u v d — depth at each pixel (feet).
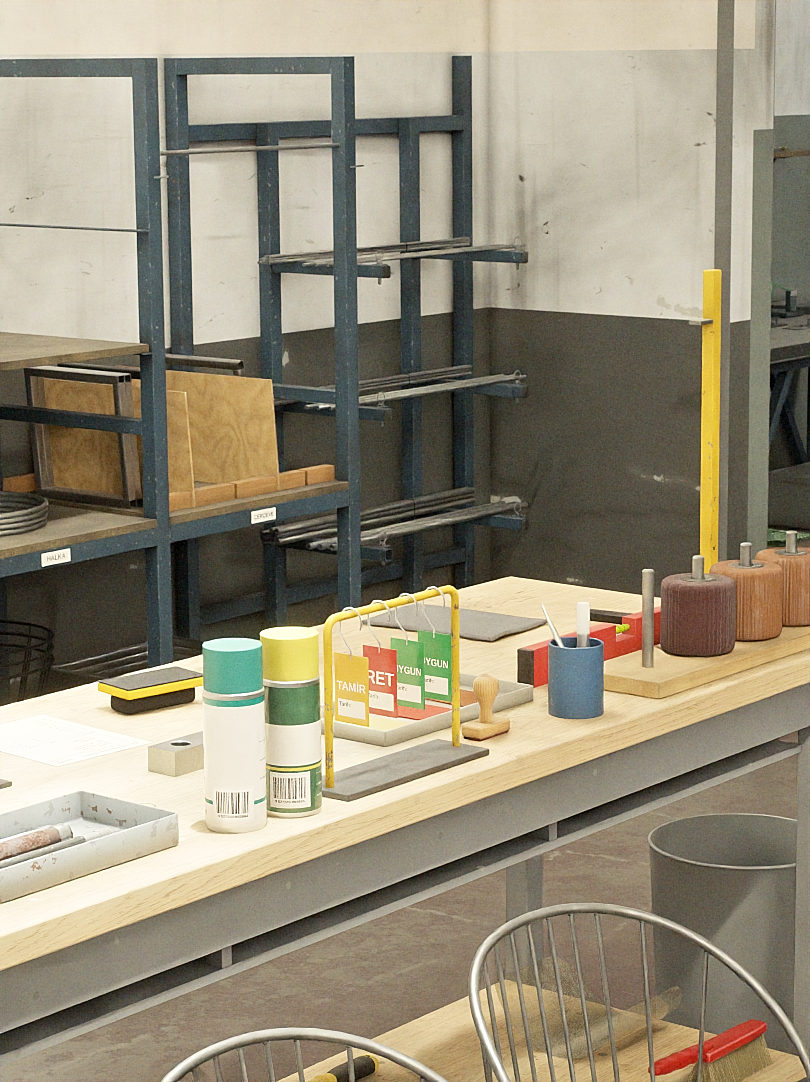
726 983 13.769
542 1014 9.782
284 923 9.659
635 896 17.913
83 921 8.584
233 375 22.125
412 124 23.123
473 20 24.099
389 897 10.348
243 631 22.557
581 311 24.081
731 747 11.940
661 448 23.742
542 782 10.827
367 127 22.864
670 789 11.834
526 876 13.783
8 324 20.132
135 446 19.275
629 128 23.471
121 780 10.055
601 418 24.110
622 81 23.447
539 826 10.843
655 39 23.169
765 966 13.733
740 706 11.601
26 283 20.229
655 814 19.843
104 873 8.907
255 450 20.101
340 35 22.716
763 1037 12.757
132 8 20.788
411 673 10.111
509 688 11.306
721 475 23.364
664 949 14.002
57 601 20.832
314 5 22.420
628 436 23.950
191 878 8.963
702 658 11.674
